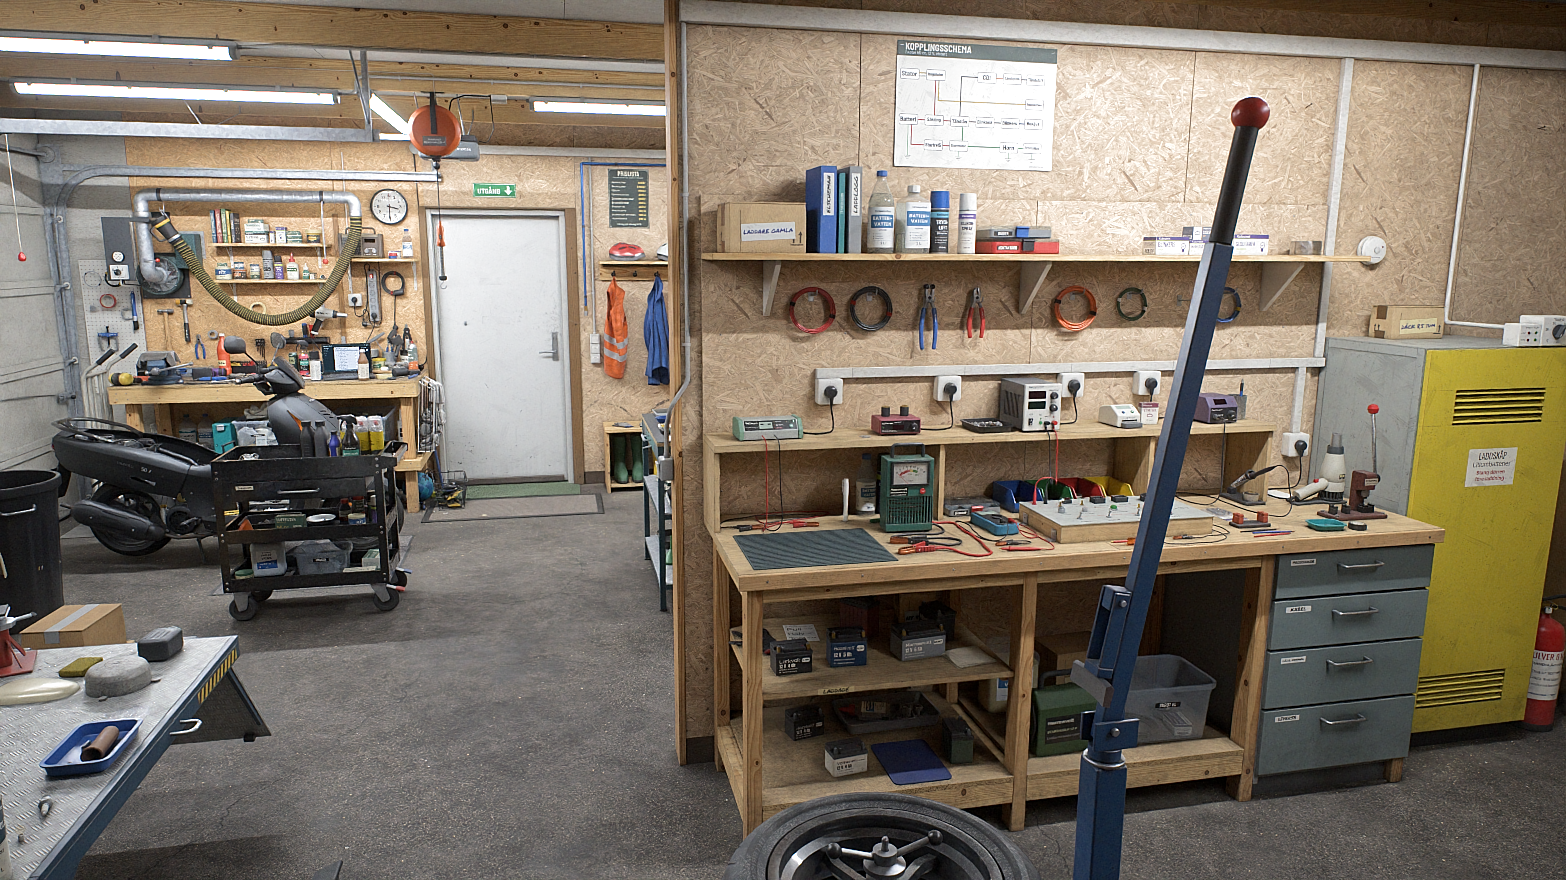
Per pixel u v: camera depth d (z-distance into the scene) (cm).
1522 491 343.7
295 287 696.6
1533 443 341.0
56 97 592.7
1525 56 364.1
